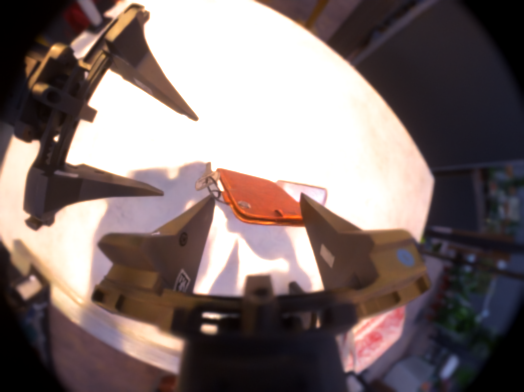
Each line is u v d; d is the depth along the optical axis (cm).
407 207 38.7
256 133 25.6
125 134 19.6
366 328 22.2
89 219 17.9
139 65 6.1
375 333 23.2
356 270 6.0
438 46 23.8
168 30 19.9
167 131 21.7
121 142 19.5
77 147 16.7
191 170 23.0
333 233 8.0
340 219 8.7
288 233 27.5
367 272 5.2
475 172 48.6
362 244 5.8
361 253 5.8
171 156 22.0
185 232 7.9
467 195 62.8
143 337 19.7
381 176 34.4
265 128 26.0
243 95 24.8
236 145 24.8
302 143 28.0
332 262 8.1
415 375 148.7
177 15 19.9
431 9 15.4
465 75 23.6
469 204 65.8
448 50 22.1
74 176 5.5
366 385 114.8
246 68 24.8
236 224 25.0
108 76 17.4
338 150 30.3
